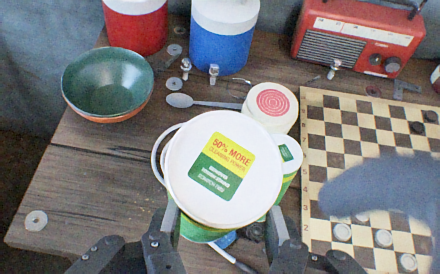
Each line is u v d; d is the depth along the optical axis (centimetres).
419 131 80.5
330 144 77.4
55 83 128.0
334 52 86.5
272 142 22.5
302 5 87.2
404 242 67.4
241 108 81.5
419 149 79.0
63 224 64.5
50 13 103.9
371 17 80.2
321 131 79.0
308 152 75.8
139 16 77.7
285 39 95.4
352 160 75.8
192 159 21.9
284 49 93.4
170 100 80.3
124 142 74.4
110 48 77.9
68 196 67.3
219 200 21.3
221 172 21.8
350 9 81.0
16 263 129.8
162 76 84.7
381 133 80.3
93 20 103.7
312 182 72.2
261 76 87.7
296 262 16.5
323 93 84.9
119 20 78.9
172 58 86.7
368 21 79.6
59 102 136.5
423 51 95.9
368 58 86.3
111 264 16.0
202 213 21.0
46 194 67.1
